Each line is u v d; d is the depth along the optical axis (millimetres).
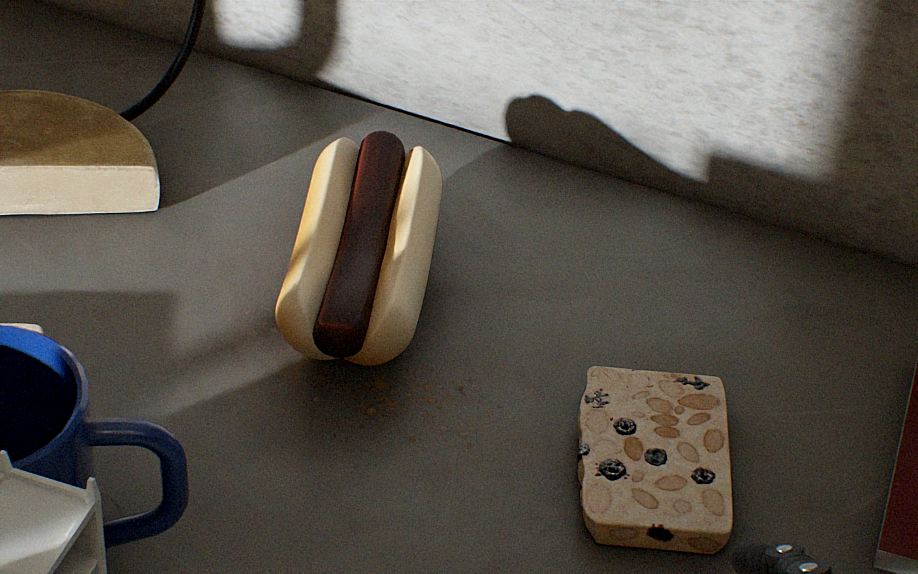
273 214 958
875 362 902
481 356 889
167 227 946
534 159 1005
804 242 966
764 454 852
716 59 936
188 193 967
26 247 928
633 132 981
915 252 956
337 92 1044
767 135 950
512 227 962
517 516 816
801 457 852
